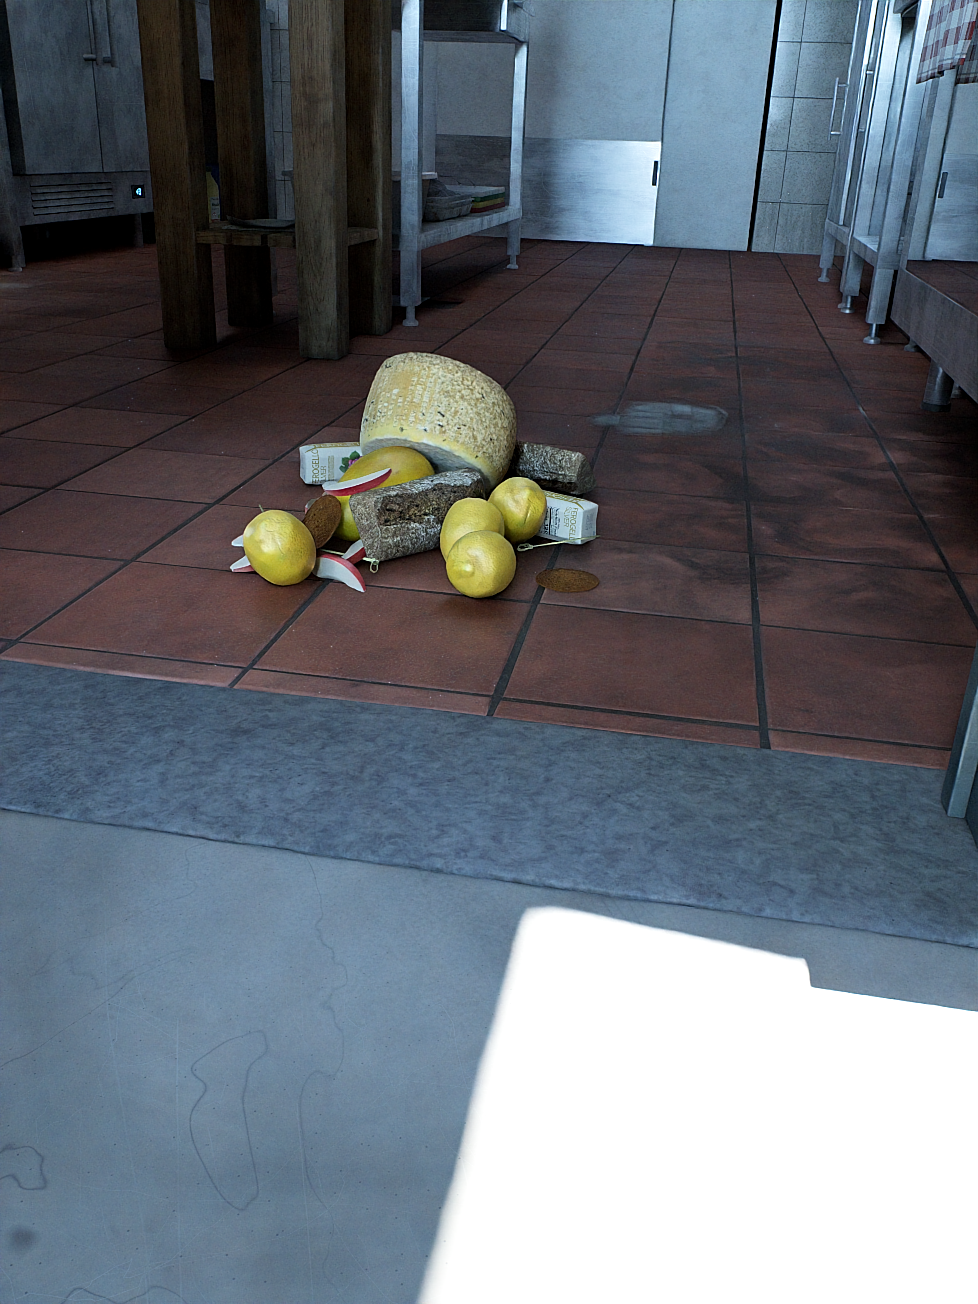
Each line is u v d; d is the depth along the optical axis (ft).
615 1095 1.690
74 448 4.983
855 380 7.152
